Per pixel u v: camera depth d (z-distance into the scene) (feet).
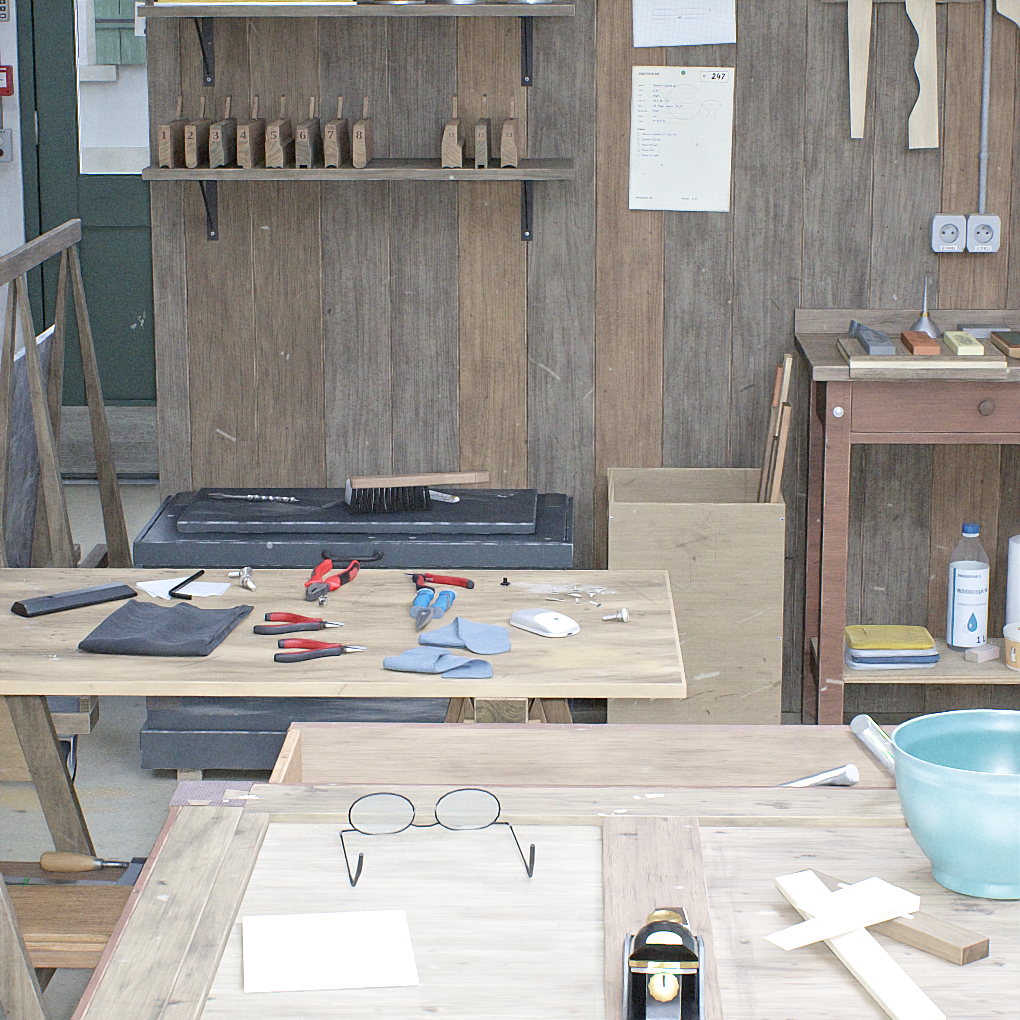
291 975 5.555
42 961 11.575
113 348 25.915
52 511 18.144
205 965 5.589
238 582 12.551
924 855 6.340
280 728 16.659
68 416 26.033
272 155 16.625
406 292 17.657
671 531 16.659
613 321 17.662
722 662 16.839
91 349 19.803
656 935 5.201
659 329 17.665
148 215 25.576
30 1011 11.445
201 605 12.113
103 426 19.911
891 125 17.322
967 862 5.977
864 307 17.593
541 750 7.611
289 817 6.580
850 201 17.440
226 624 11.539
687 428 17.809
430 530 16.549
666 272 17.579
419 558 16.338
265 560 16.368
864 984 5.497
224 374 17.815
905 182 17.402
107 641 11.265
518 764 7.622
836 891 5.874
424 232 17.564
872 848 6.391
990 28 17.105
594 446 17.867
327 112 17.406
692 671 16.858
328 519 16.631
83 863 12.567
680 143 17.382
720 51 17.247
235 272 17.659
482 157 16.579
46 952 11.603
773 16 17.187
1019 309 17.473
